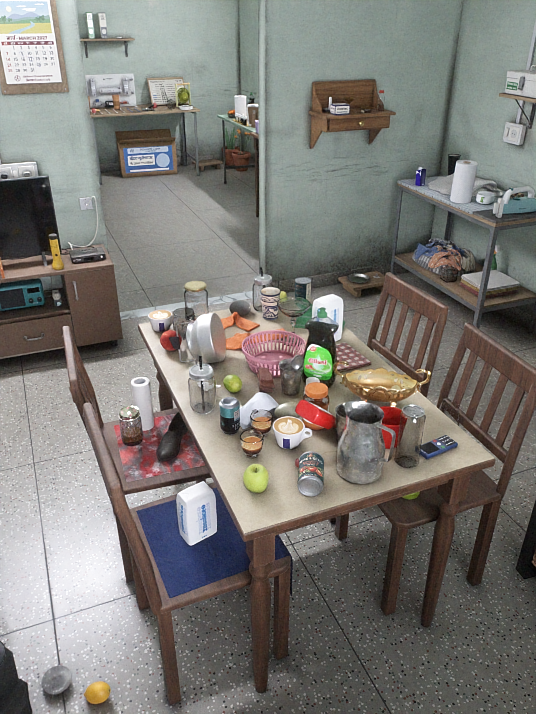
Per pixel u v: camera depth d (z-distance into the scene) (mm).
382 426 1538
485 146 4096
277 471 1659
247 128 6206
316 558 2362
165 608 1651
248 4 7231
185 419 1870
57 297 3573
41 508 2589
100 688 1845
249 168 7989
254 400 1878
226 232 5739
